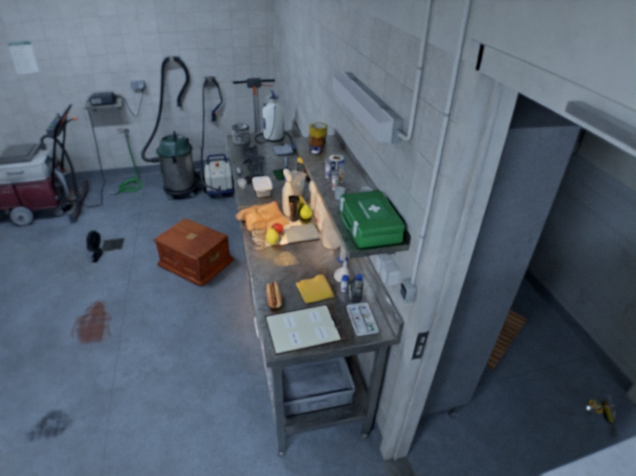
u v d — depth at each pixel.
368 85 1.899
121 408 2.504
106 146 4.616
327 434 2.422
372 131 1.657
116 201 4.416
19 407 2.461
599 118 0.712
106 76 4.207
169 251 3.432
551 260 3.229
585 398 2.620
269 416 2.506
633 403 2.577
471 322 1.952
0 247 3.730
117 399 2.553
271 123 3.505
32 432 2.337
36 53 3.919
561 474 0.269
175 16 4.050
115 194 4.531
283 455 2.303
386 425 2.187
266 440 2.382
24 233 3.916
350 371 2.490
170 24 4.080
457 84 1.208
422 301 1.601
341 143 2.406
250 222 2.506
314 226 2.513
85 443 2.309
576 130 1.446
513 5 0.934
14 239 3.835
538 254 3.368
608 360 2.764
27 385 2.591
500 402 2.604
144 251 3.750
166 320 3.100
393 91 1.646
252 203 2.786
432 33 1.302
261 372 2.761
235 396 2.609
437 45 1.283
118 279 3.442
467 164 1.254
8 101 4.094
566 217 3.029
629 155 2.457
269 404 2.572
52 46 3.922
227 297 3.315
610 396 2.524
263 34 4.345
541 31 0.864
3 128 4.227
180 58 4.282
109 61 4.134
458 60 1.168
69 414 2.449
